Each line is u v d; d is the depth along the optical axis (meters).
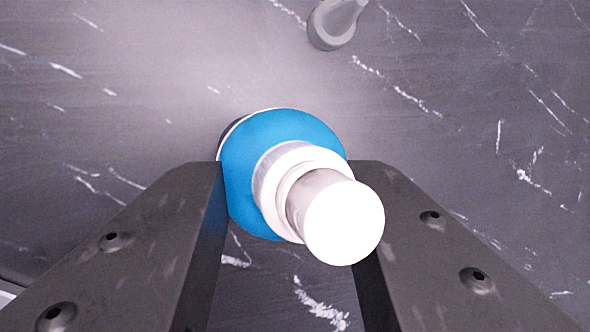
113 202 0.201
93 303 0.058
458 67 0.255
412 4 0.238
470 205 0.275
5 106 0.181
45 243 0.194
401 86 0.244
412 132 0.251
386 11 0.234
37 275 0.195
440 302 0.060
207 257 0.081
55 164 0.190
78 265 0.065
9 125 0.182
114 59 0.192
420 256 0.069
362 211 0.062
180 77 0.203
